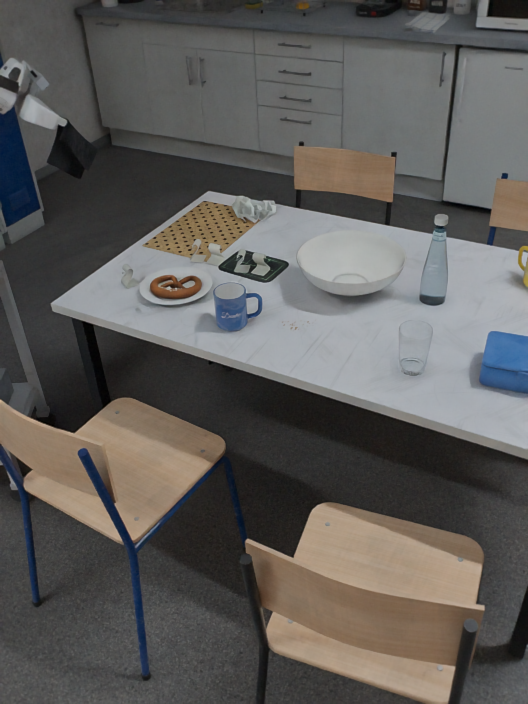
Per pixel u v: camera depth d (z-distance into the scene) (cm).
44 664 184.9
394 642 115.7
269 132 421.8
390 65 364.4
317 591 115.0
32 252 371.6
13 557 213.1
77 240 380.4
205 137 446.7
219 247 199.7
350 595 111.7
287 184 427.7
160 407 266.1
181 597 199.3
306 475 234.7
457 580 147.6
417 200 401.4
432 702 127.6
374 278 188.8
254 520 220.4
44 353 297.6
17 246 377.9
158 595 200.2
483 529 213.6
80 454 135.6
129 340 302.5
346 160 259.9
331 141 404.9
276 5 405.1
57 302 190.0
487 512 218.8
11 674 183.1
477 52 339.3
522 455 139.4
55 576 206.9
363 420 255.2
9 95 166.0
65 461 147.0
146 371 284.4
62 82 448.5
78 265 357.9
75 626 193.5
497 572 201.2
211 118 436.6
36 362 292.7
